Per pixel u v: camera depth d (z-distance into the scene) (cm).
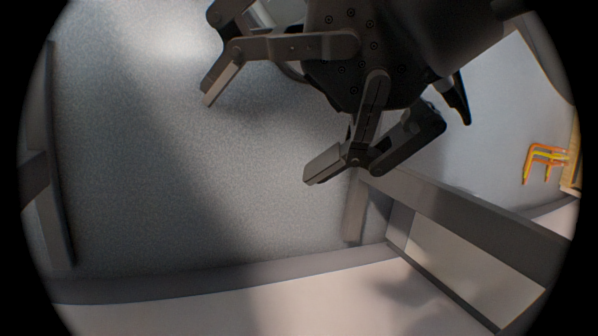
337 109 14.6
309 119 71.2
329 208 83.8
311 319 60.4
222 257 73.7
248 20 55.2
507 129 113.7
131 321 51.4
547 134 137.4
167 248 66.3
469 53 9.8
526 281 50.6
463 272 67.1
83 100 48.9
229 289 66.4
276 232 78.4
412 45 11.4
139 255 63.7
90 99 49.5
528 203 152.2
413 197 58.4
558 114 139.3
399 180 62.6
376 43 11.9
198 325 54.2
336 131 75.8
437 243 76.0
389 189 65.9
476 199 46.4
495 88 100.7
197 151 62.0
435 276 76.1
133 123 54.5
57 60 44.2
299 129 70.9
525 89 111.7
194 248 69.4
